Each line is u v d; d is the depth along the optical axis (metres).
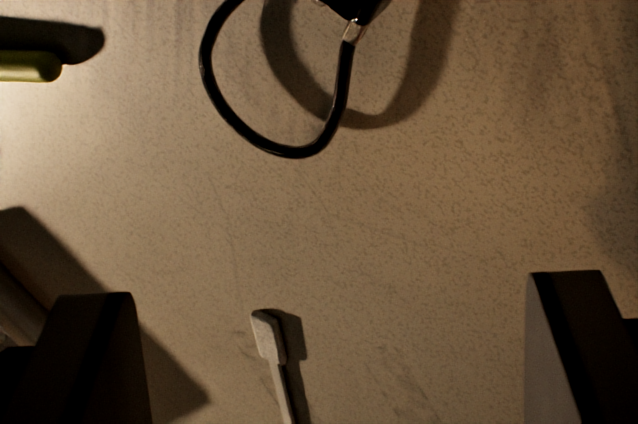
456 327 0.359
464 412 0.385
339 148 0.338
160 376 0.499
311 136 0.341
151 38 0.356
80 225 0.456
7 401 0.102
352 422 0.430
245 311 0.425
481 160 0.308
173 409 0.512
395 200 0.338
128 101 0.384
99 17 0.364
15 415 0.093
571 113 0.280
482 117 0.298
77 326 0.106
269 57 0.330
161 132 0.384
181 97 0.366
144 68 0.368
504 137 0.298
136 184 0.413
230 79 0.346
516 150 0.298
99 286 0.479
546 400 0.105
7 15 0.393
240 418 0.480
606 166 0.284
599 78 0.269
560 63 0.273
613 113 0.273
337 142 0.336
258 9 0.321
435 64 0.296
